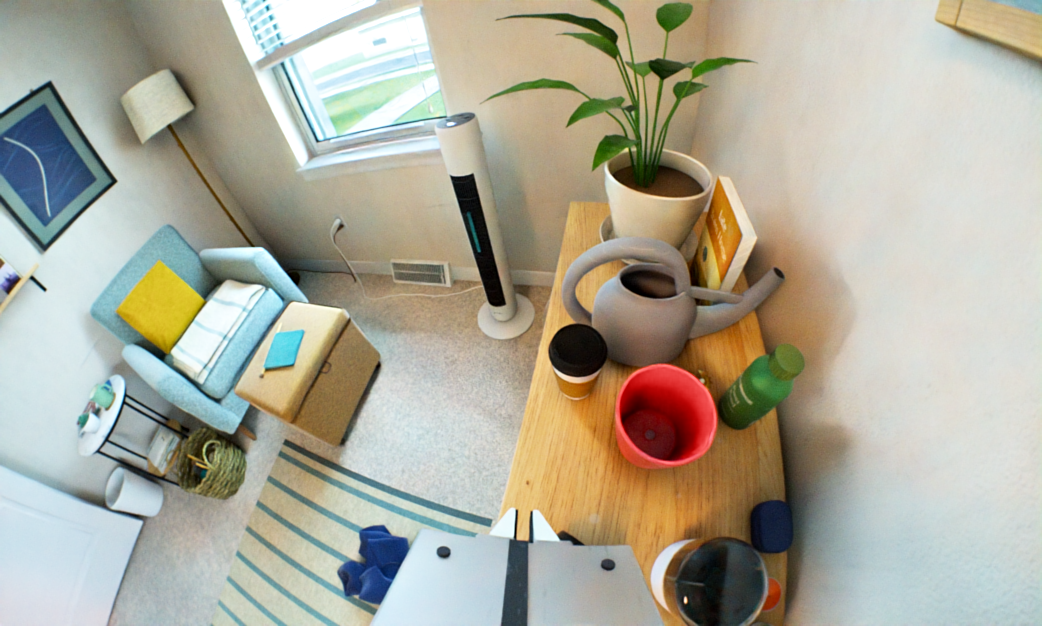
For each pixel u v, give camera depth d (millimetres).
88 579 504
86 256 806
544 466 360
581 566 104
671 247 318
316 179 1386
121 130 851
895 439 153
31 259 533
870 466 173
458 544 114
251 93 1045
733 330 433
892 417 162
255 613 725
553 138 1031
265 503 1040
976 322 92
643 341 375
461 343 1475
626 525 300
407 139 1252
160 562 800
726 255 345
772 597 201
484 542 118
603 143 362
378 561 840
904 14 102
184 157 1252
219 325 1133
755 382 280
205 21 752
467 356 1425
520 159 1126
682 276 325
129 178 964
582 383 347
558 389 424
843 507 190
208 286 1422
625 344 393
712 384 388
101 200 840
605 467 348
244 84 1008
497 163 1161
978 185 84
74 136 620
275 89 1089
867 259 215
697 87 425
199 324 1143
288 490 1080
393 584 86
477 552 111
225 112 1136
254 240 1859
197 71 947
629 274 403
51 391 623
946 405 110
